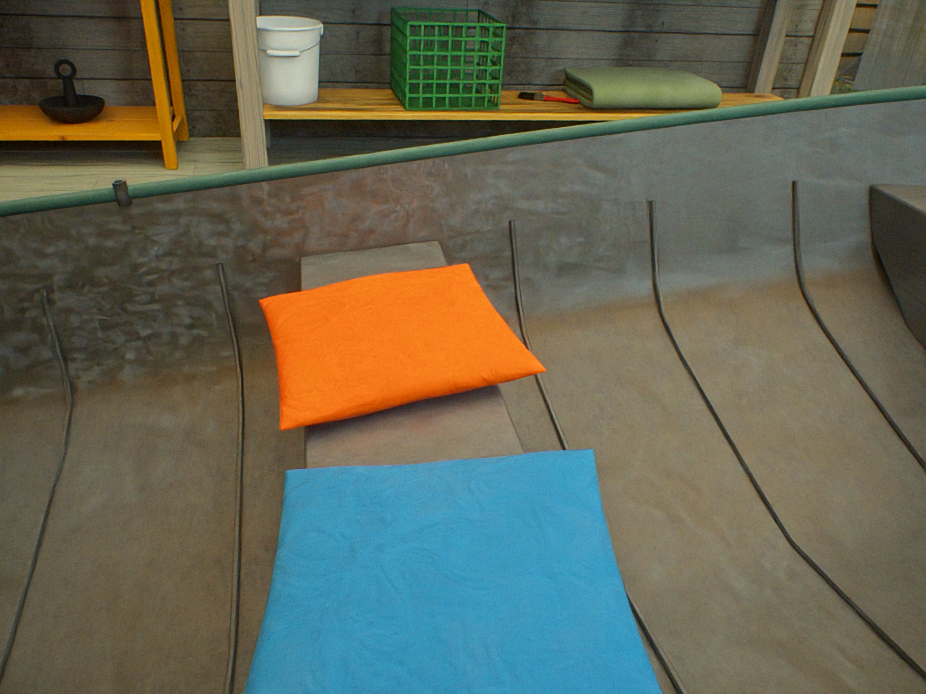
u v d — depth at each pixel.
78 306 1.457
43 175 2.471
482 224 1.539
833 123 1.526
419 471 0.861
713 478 1.312
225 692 1.024
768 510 1.259
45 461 1.403
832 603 1.083
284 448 1.403
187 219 1.444
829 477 1.301
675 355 1.526
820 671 0.976
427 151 1.474
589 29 2.986
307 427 1.027
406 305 1.164
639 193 1.553
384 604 0.690
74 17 2.639
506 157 1.508
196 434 1.439
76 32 2.660
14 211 1.377
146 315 1.485
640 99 2.688
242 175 1.430
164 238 1.447
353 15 2.798
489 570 0.716
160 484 1.349
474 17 2.881
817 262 1.584
